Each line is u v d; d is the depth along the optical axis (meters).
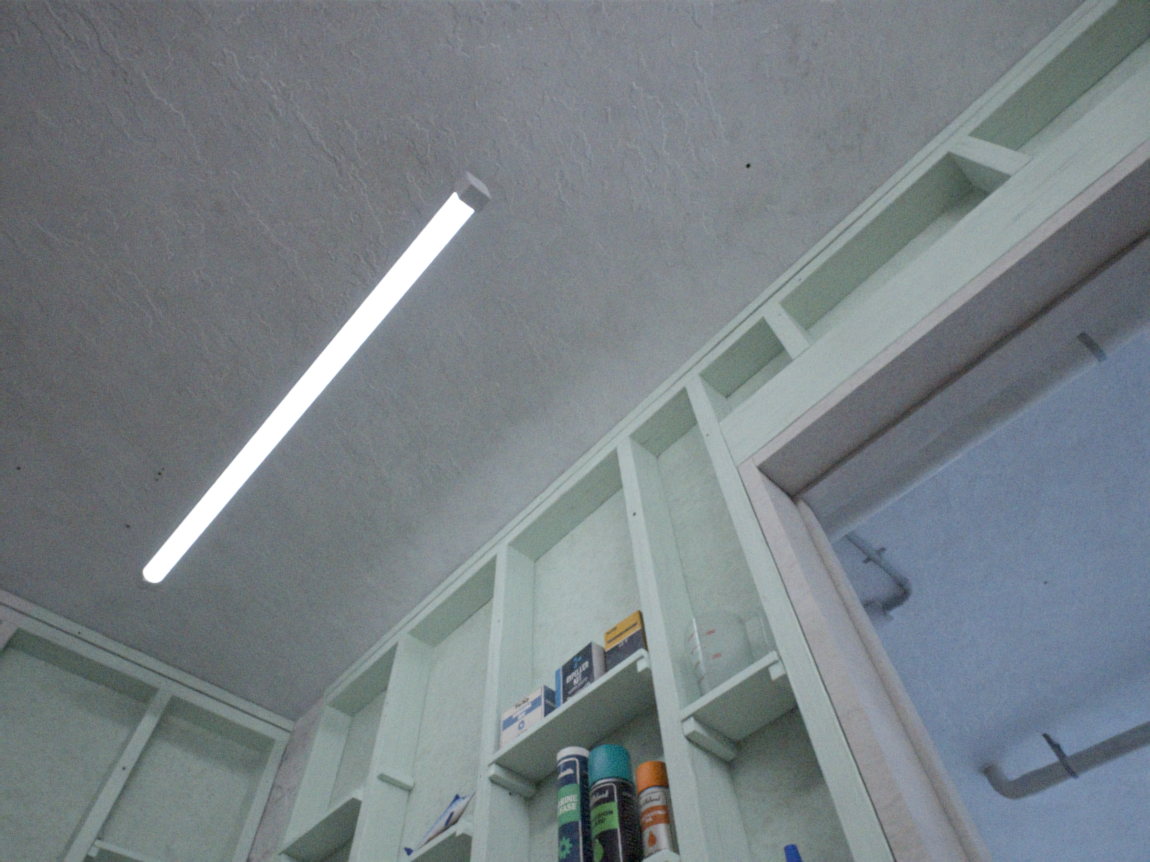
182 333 1.415
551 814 1.119
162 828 1.758
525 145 1.239
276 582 1.793
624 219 1.314
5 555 1.721
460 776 1.384
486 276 1.367
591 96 1.199
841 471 1.083
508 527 1.684
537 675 1.382
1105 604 1.917
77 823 1.645
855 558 1.800
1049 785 2.177
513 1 1.121
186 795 1.845
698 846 0.775
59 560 1.734
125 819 1.716
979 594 1.883
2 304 1.373
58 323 1.397
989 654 2.018
